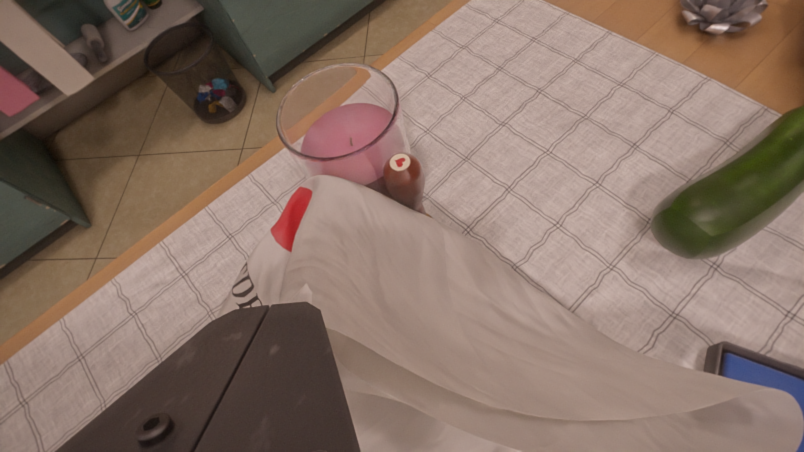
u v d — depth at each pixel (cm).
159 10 162.0
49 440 28.3
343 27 181.0
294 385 8.6
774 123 27.2
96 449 7.8
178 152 164.5
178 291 32.0
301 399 8.2
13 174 133.1
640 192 29.8
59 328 32.1
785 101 31.5
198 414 8.2
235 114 168.1
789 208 27.7
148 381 9.4
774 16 35.4
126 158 167.2
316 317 10.7
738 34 35.1
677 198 23.8
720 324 25.2
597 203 30.0
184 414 8.3
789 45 33.8
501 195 31.5
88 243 150.4
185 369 9.6
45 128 177.9
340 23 170.4
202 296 31.5
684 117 32.1
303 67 176.0
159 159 164.2
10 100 116.8
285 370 9.1
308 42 165.6
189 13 158.4
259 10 144.3
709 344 24.7
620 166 31.0
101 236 150.9
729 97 32.3
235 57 180.8
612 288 27.1
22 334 32.5
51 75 119.8
